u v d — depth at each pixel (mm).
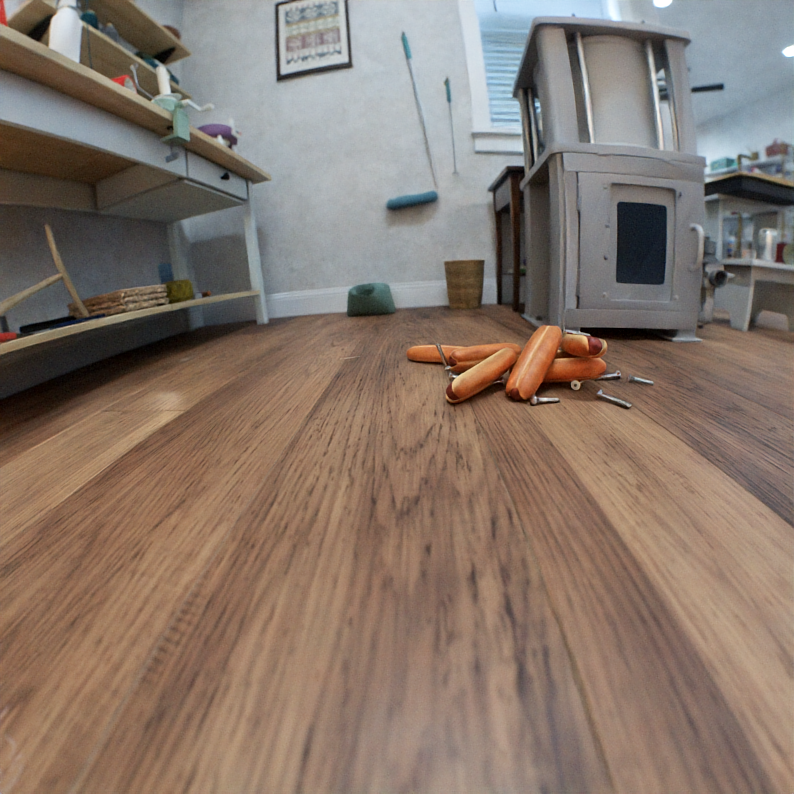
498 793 67
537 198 925
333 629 149
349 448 341
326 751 88
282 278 1695
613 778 61
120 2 659
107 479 288
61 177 746
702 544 155
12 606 124
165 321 1459
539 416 374
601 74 542
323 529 227
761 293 882
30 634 111
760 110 2071
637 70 513
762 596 104
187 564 190
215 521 235
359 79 1319
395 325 1122
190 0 1133
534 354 432
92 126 496
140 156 671
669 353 583
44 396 628
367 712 105
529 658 121
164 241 1434
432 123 1377
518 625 140
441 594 167
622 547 174
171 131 707
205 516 240
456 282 1422
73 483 276
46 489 260
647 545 169
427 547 204
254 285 1458
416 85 1279
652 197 592
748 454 226
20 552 171
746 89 1955
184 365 799
